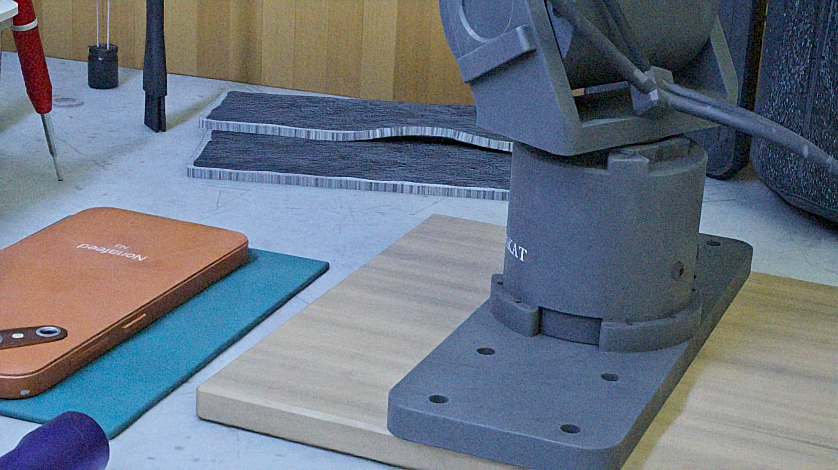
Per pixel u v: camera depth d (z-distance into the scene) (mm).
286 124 794
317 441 488
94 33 918
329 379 509
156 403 514
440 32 857
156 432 495
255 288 603
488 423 463
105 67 866
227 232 631
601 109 530
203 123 791
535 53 490
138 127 806
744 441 484
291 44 884
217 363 545
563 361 507
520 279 528
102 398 508
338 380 509
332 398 496
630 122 504
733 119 494
